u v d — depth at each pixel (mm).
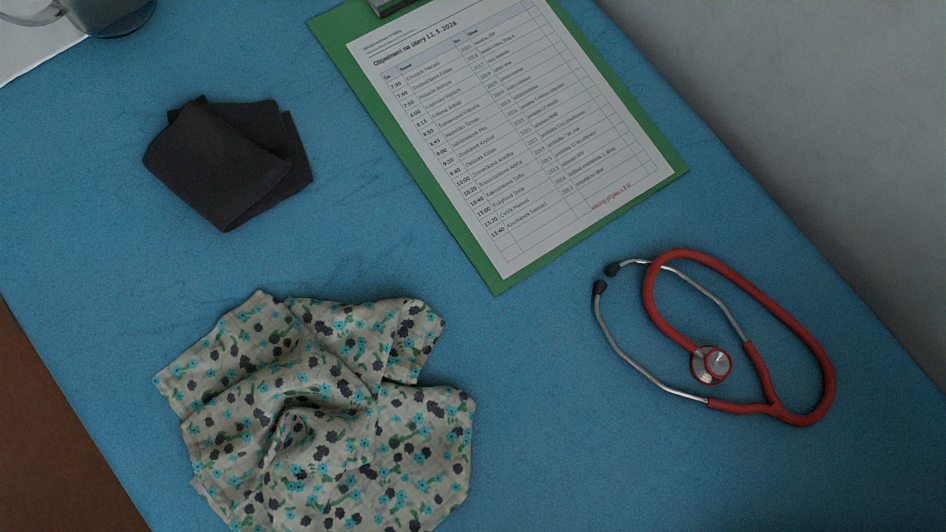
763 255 555
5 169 520
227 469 472
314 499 464
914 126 453
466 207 540
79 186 522
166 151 516
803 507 504
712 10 545
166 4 569
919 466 520
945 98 421
